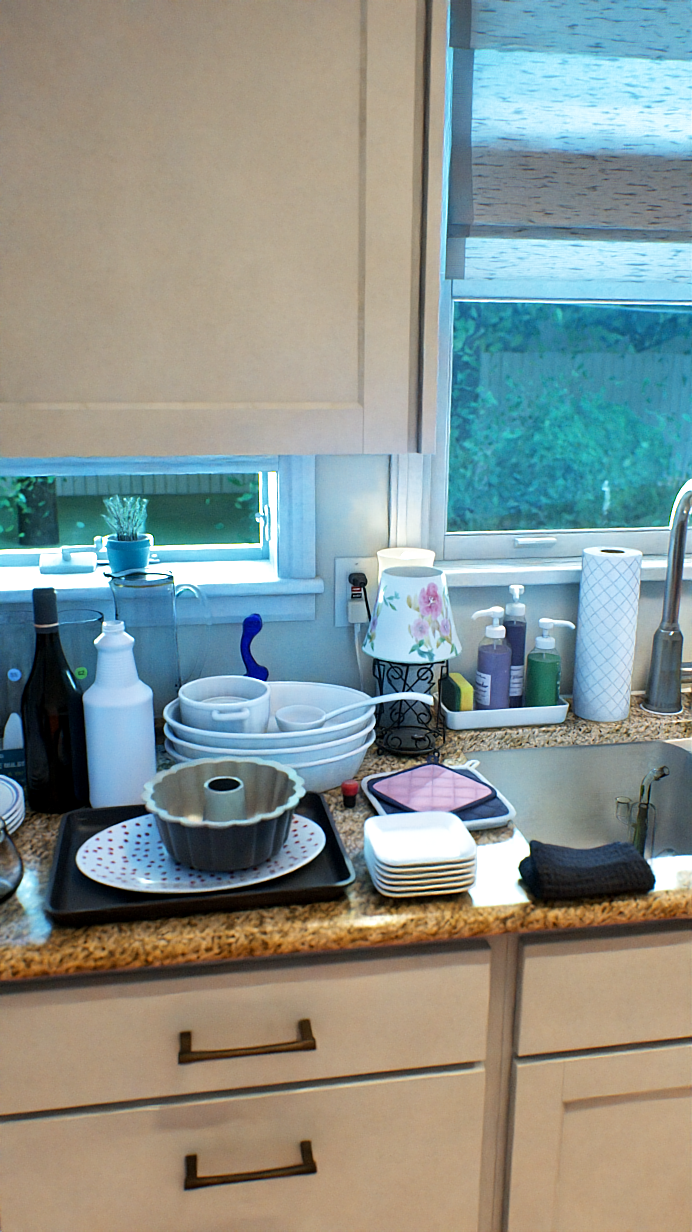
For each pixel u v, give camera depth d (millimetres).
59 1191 1027
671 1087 1128
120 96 1047
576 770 1556
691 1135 1161
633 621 1526
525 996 1060
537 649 1644
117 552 1499
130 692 1186
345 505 1526
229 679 1370
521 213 1396
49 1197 1027
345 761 1283
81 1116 1009
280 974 1003
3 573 1563
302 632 1568
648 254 1477
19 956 935
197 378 1136
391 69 1078
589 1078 1105
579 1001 1074
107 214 1075
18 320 1088
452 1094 1078
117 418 1126
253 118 1074
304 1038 993
